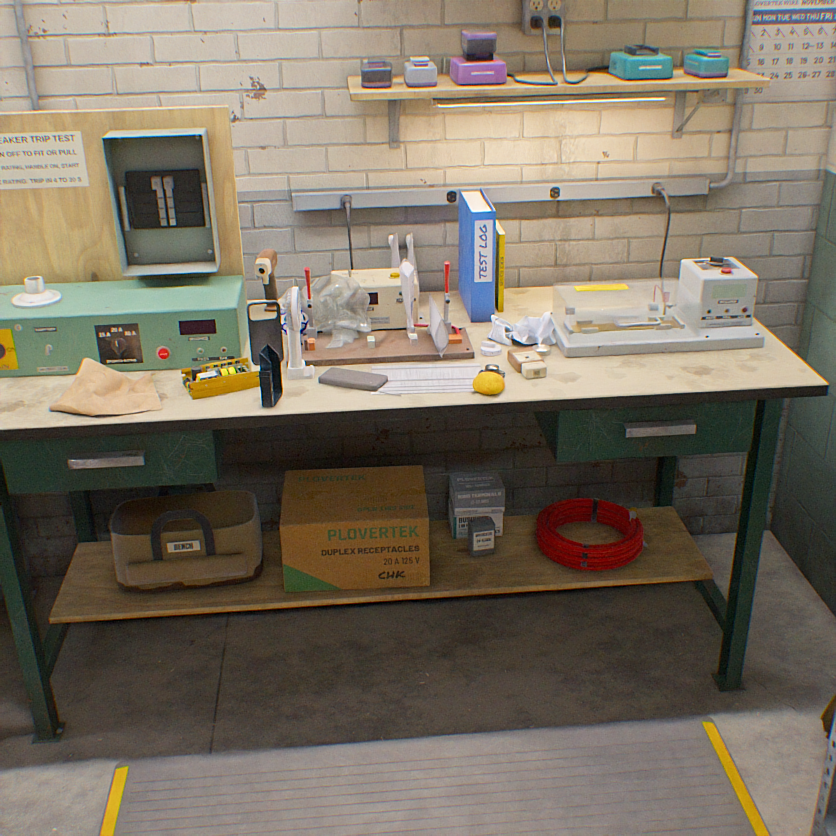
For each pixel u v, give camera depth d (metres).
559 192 2.808
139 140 2.422
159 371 2.408
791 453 3.198
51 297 2.413
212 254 2.556
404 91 2.399
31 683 2.488
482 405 2.224
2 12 2.523
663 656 2.822
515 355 2.383
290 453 3.118
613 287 2.530
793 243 2.967
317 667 2.807
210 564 2.757
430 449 3.155
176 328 2.371
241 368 2.377
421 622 2.981
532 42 2.663
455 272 2.915
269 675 2.781
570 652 2.845
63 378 2.381
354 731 2.580
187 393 2.290
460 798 2.358
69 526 3.160
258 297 2.896
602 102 2.745
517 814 2.312
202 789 2.398
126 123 2.404
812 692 2.679
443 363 2.420
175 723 2.619
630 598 3.068
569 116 2.754
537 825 2.283
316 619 3.004
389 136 2.731
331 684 2.743
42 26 2.545
